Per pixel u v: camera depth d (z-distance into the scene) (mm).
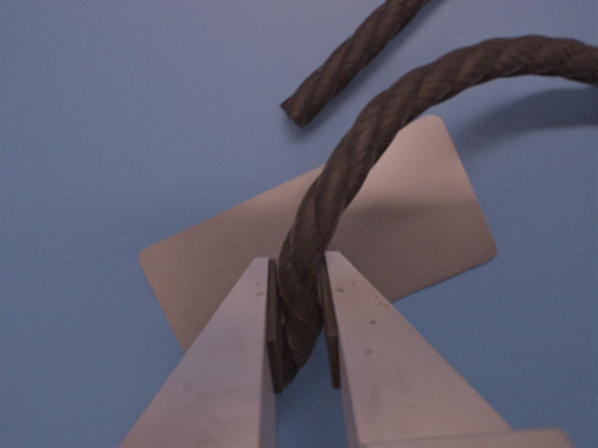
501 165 161
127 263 177
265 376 97
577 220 161
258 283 121
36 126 174
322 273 125
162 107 169
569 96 157
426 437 75
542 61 130
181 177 171
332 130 165
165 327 179
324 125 165
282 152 167
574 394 168
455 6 156
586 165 159
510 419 172
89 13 167
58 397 186
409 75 119
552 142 159
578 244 162
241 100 166
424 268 166
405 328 99
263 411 88
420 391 83
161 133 170
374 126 116
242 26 163
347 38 155
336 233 168
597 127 157
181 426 81
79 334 182
